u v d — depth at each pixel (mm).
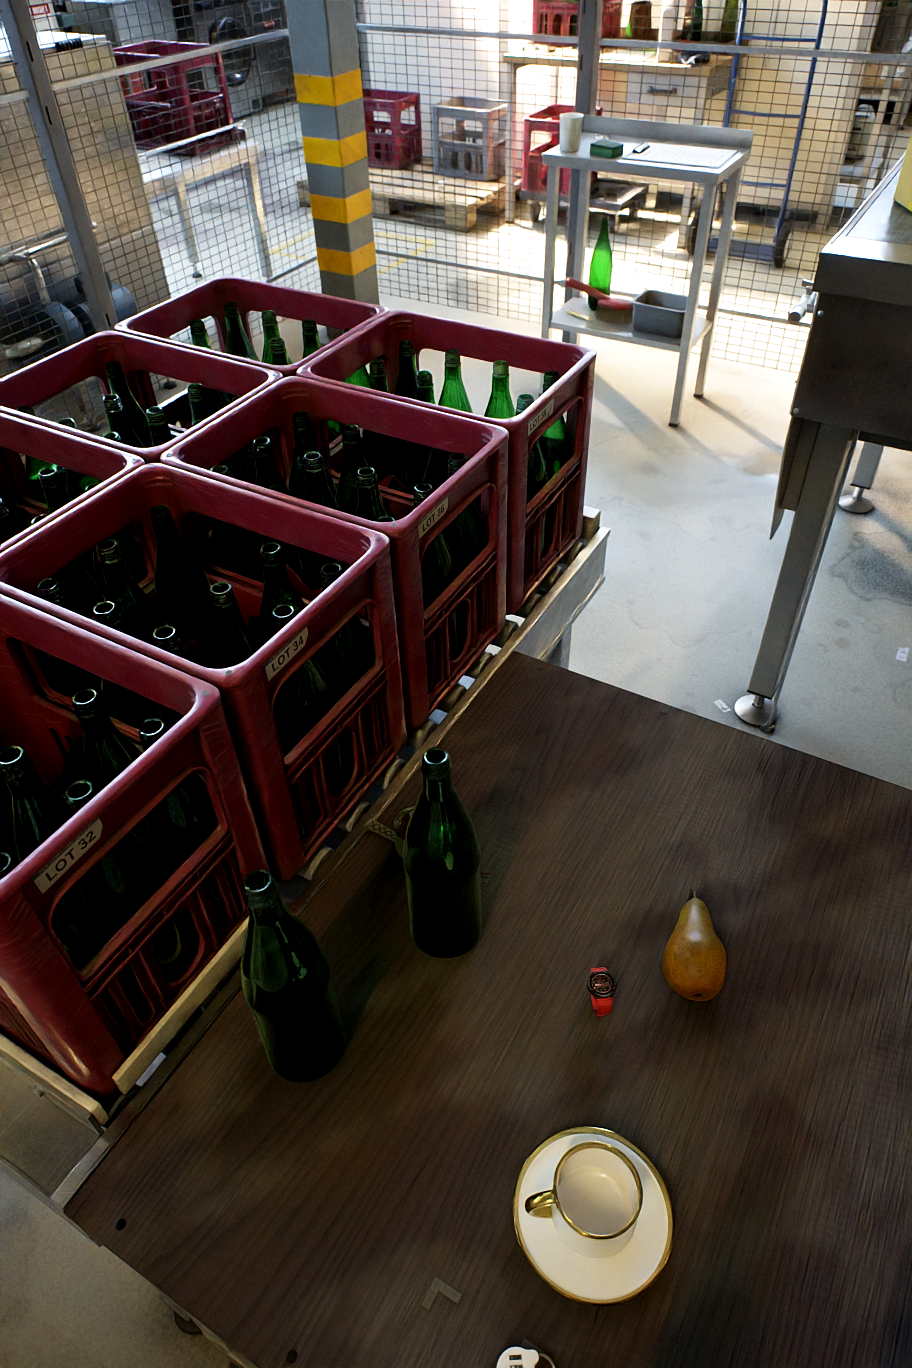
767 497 2987
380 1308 815
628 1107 937
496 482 1289
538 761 1292
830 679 2339
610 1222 844
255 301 1755
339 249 3702
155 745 837
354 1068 974
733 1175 888
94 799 791
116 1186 894
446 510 1196
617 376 3687
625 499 3000
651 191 5246
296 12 3201
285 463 1484
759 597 2597
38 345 3233
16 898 736
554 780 1265
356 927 1101
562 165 2977
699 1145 908
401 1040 995
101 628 966
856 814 1208
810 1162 895
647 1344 791
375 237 5067
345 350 1510
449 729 1349
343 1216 869
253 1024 1013
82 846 798
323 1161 906
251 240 5080
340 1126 930
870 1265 830
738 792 1241
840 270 1353
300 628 967
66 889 787
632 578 2679
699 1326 799
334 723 1105
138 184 3572
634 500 2994
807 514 1838
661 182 5139
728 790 1244
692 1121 925
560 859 1166
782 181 4883
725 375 3667
